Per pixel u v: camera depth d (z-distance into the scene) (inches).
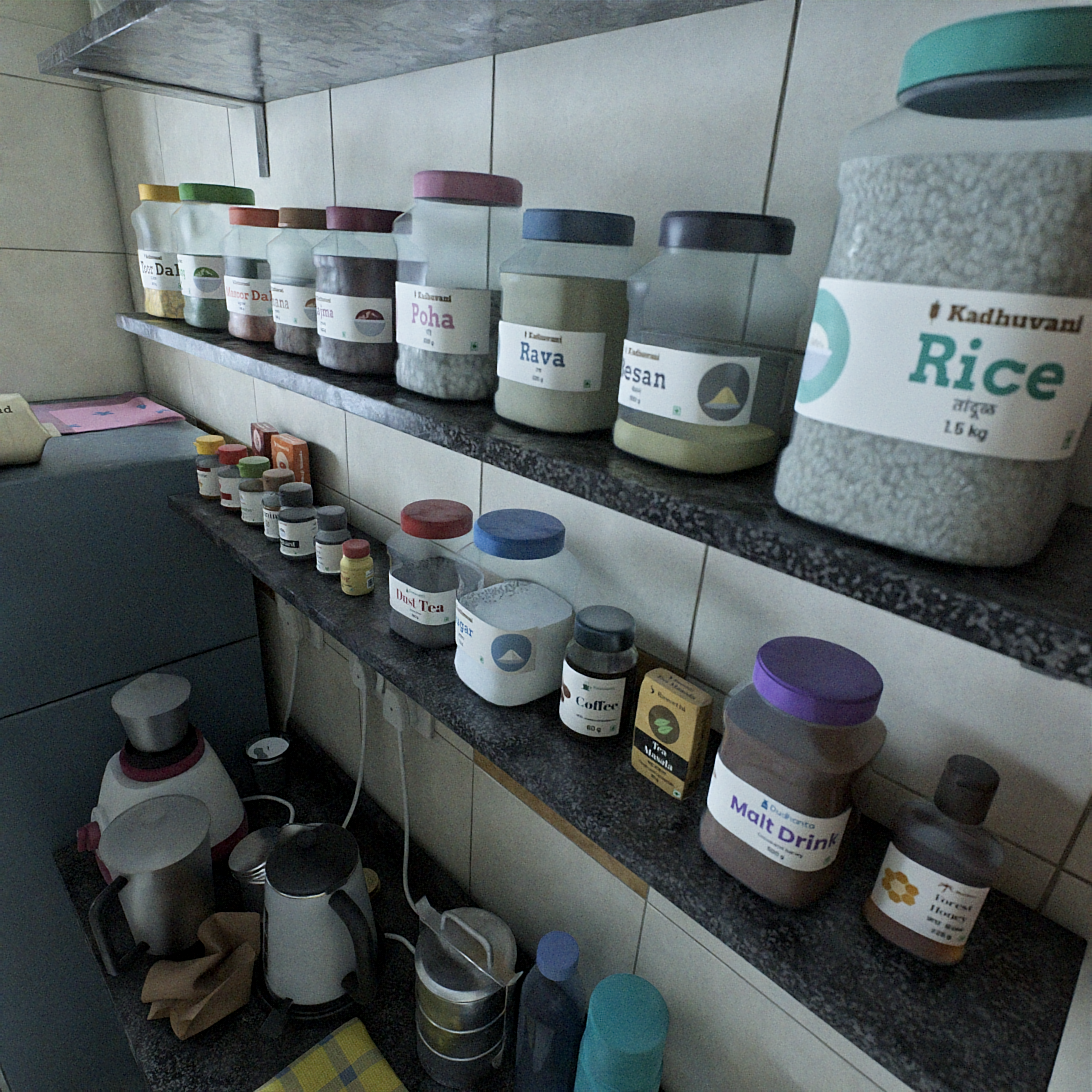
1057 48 9.31
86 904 41.56
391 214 23.05
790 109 18.13
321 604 31.47
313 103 33.38
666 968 29.96
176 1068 33.69
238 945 39.31
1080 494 15.68
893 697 19.93
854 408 11.91
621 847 19.77
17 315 53.94
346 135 32.10
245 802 50.01
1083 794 17.05
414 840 44.81
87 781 46.27
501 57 24.54
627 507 15.08
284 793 51.09
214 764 43.45
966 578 11.24
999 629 10.43
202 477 42.07
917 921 16.58
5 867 44.20
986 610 10.49
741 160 19.37
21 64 49.45
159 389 59.68
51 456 42.46
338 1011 35.97
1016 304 10.01
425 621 27.98
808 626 21.32
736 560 22.60
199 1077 33.40
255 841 41.55
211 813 43.04
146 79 32.43
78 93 52.24
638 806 21.10
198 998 35.41
